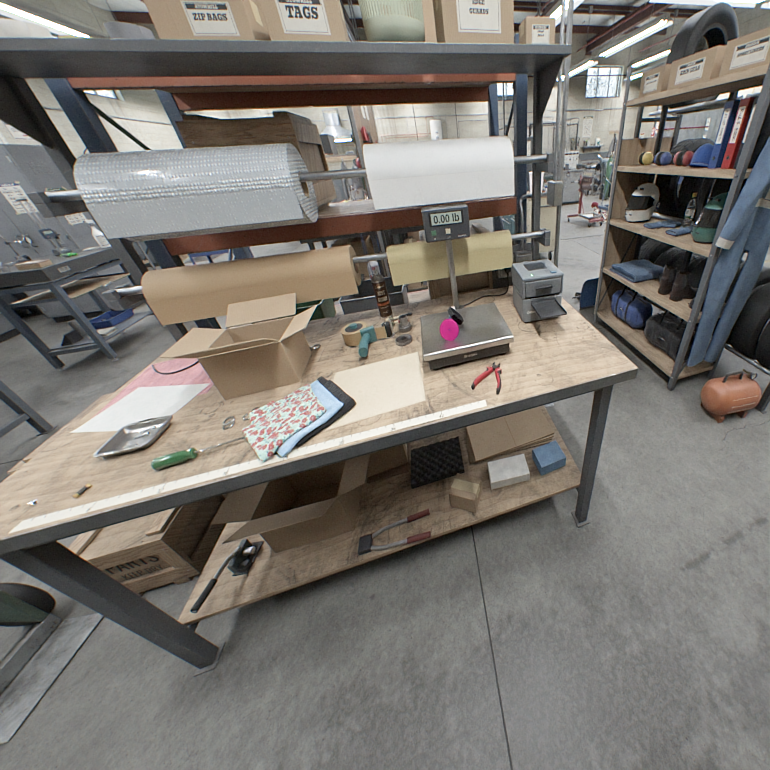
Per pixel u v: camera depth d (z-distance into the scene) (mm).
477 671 1119
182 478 746
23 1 5010
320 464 803
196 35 805
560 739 979
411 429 839
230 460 784
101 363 3142
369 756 973
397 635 1216
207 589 1083
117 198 879
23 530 658
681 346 2127
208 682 1136
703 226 1879
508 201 1512
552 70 1123
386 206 1101
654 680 1074
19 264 2645
